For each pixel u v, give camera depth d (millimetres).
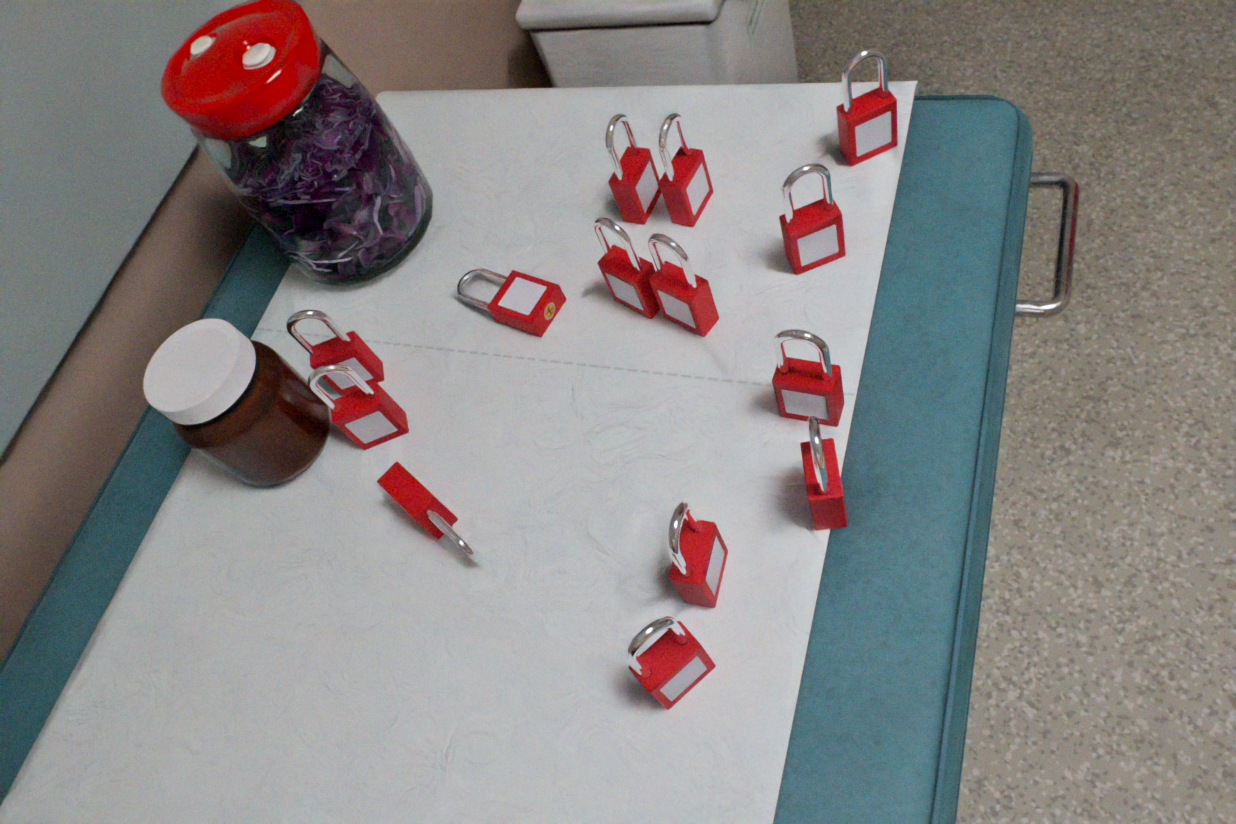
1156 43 1506
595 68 1195
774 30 1325
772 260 634
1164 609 1087
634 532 561
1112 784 1016
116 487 709
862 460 544
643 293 615
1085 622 1105
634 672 473
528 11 1152
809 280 617
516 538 583
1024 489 1205
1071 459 1207
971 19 1652
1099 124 1459
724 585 528
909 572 503
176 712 591
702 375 604
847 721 474
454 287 709
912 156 647
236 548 643
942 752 460
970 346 562
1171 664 1057
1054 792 1028
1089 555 1142
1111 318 1290
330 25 950
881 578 506
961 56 1615
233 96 585
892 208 627
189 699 593
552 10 1139
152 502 690
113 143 724
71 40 682
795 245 596
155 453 715
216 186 838
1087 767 1030
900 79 1629
